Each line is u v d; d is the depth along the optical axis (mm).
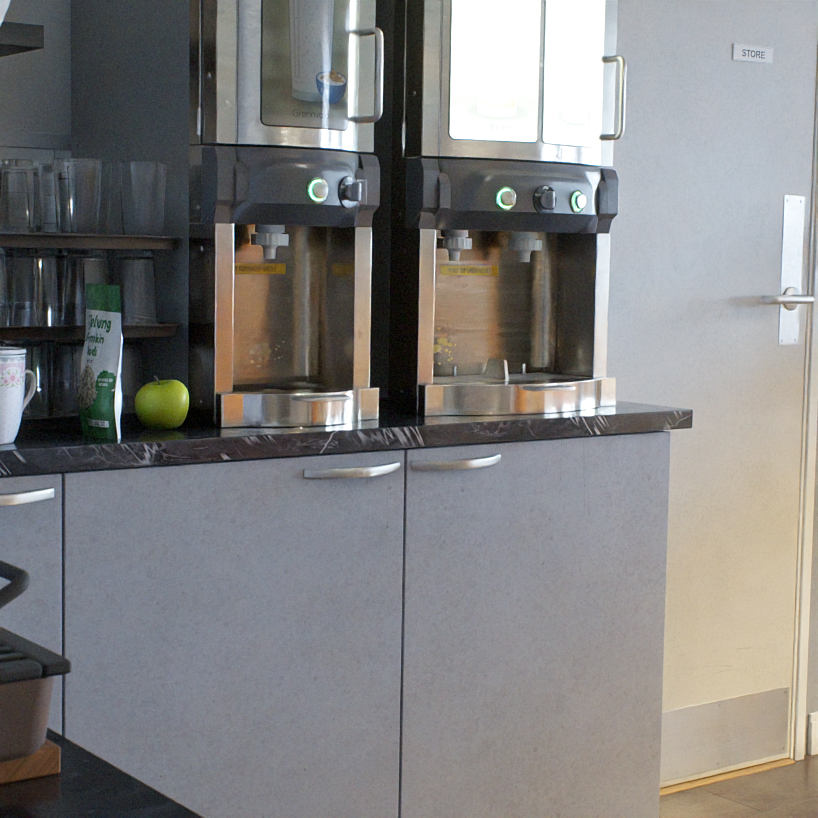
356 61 2320
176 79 2292
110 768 774
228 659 2170
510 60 2449
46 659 740
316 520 2232
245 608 2178
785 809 3414
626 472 2561
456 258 2547
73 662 2040
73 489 2020
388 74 2474
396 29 2453
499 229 2498
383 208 2498
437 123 2426
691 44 3373
